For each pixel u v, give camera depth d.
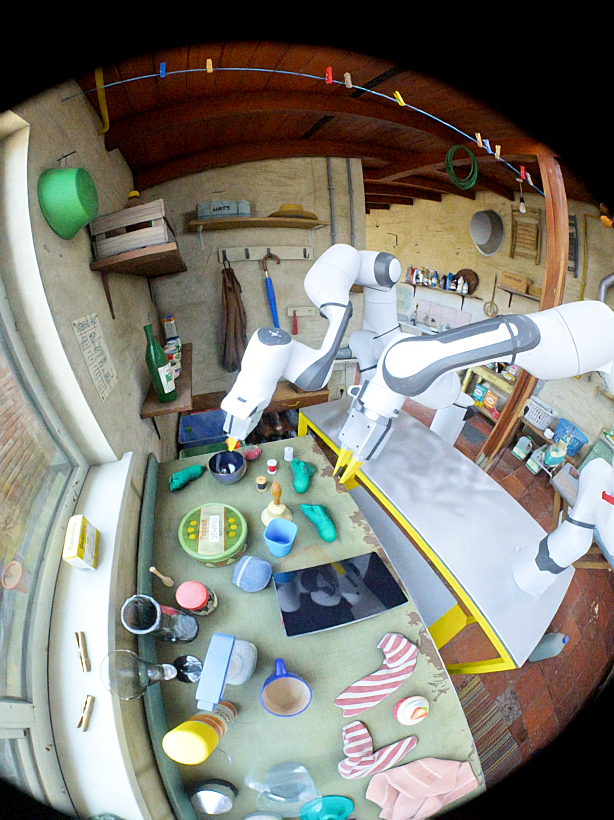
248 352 0.449
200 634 0.405
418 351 0.283
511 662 0.196
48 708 0.120
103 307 0.545
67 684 0.169
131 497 0.590
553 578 0.247
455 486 0.644
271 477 0.760
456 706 0.172
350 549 0.543
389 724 0.195
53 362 0.376
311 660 0.347
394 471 0.730
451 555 0.471
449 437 1.857
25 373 0.340
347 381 2.087
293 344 0.501
